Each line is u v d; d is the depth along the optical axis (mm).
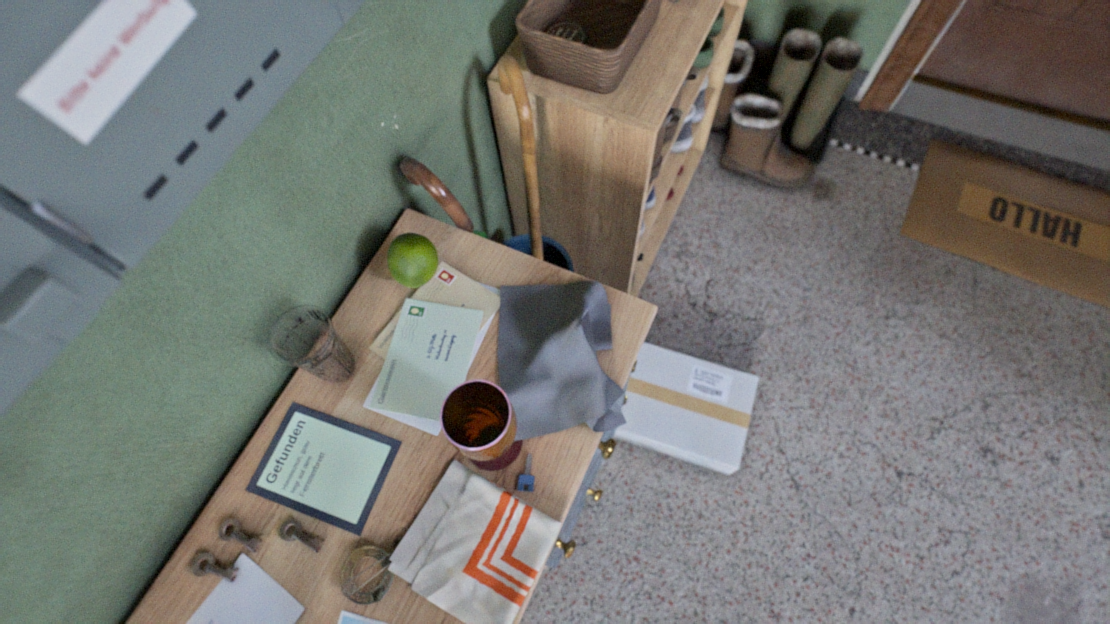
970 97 1896
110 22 291
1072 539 1344
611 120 881
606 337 739
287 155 605
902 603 1302
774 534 1372
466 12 814
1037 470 1408
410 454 700
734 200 1767
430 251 750
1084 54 1694
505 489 678
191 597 644
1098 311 1571
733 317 1607
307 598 638
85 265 326
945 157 1789
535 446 698
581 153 983
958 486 1400
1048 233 1663
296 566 652
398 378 734
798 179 1737
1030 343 1541
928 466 1422
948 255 1660
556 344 713
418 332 759
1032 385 1495
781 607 1308
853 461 1434
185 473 647
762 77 1957
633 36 842
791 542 1363
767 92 1671
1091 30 1638
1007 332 1557
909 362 1533
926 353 1541
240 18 355
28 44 265
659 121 872
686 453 1384
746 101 1627
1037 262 1628
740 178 1799
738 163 1751
